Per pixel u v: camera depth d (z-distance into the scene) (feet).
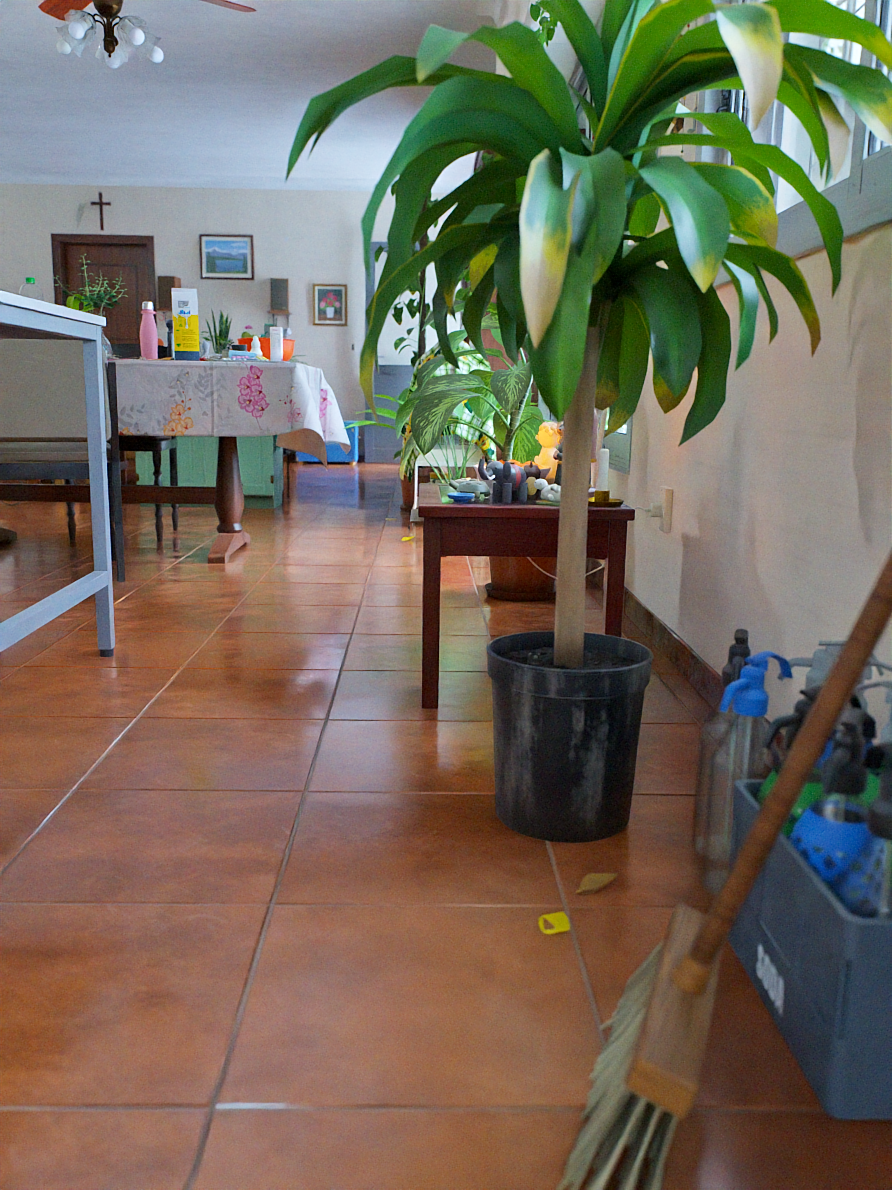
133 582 11.453
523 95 4.081
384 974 3.768
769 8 3.537
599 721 4.774
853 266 4.985
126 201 31.238
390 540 15.159
